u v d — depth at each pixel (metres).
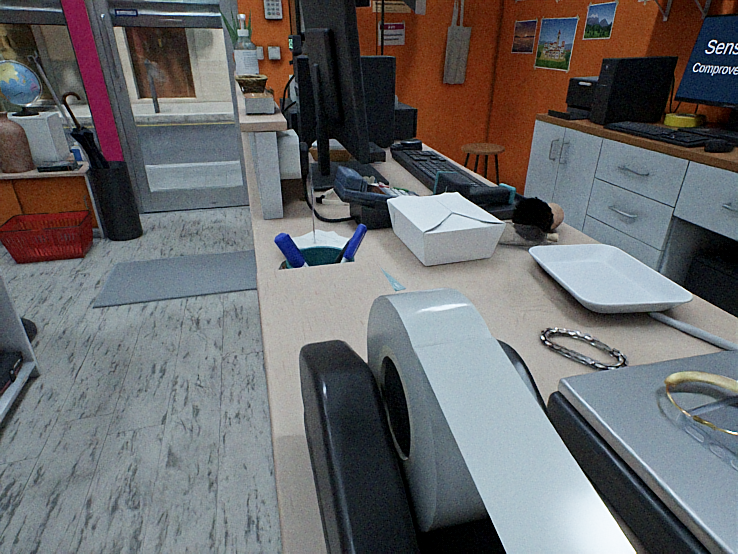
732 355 0.457
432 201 0.833
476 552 0.133
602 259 0.780
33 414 1.834
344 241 0.817
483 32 3.854
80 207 3.267
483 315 0.639
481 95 4.074
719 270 1.765
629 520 0.356
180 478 1.564
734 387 0.396
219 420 1.792
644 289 0.684
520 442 0.087
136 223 3.364
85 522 1.433
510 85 3.806
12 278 2.837
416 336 0.108
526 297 0.682
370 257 0.806
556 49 3.229
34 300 2.605
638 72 2.112
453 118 4.101
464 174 1.203
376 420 0.119
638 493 0.346
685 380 0.405
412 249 0.813
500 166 4.084
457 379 0.098
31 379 2.017
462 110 4.090
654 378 0.427
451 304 0.117
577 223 2.320
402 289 0.703
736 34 1.901
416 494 0.117
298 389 0.219
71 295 2.652
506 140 3.947
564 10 3.120
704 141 1.772
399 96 3.909
